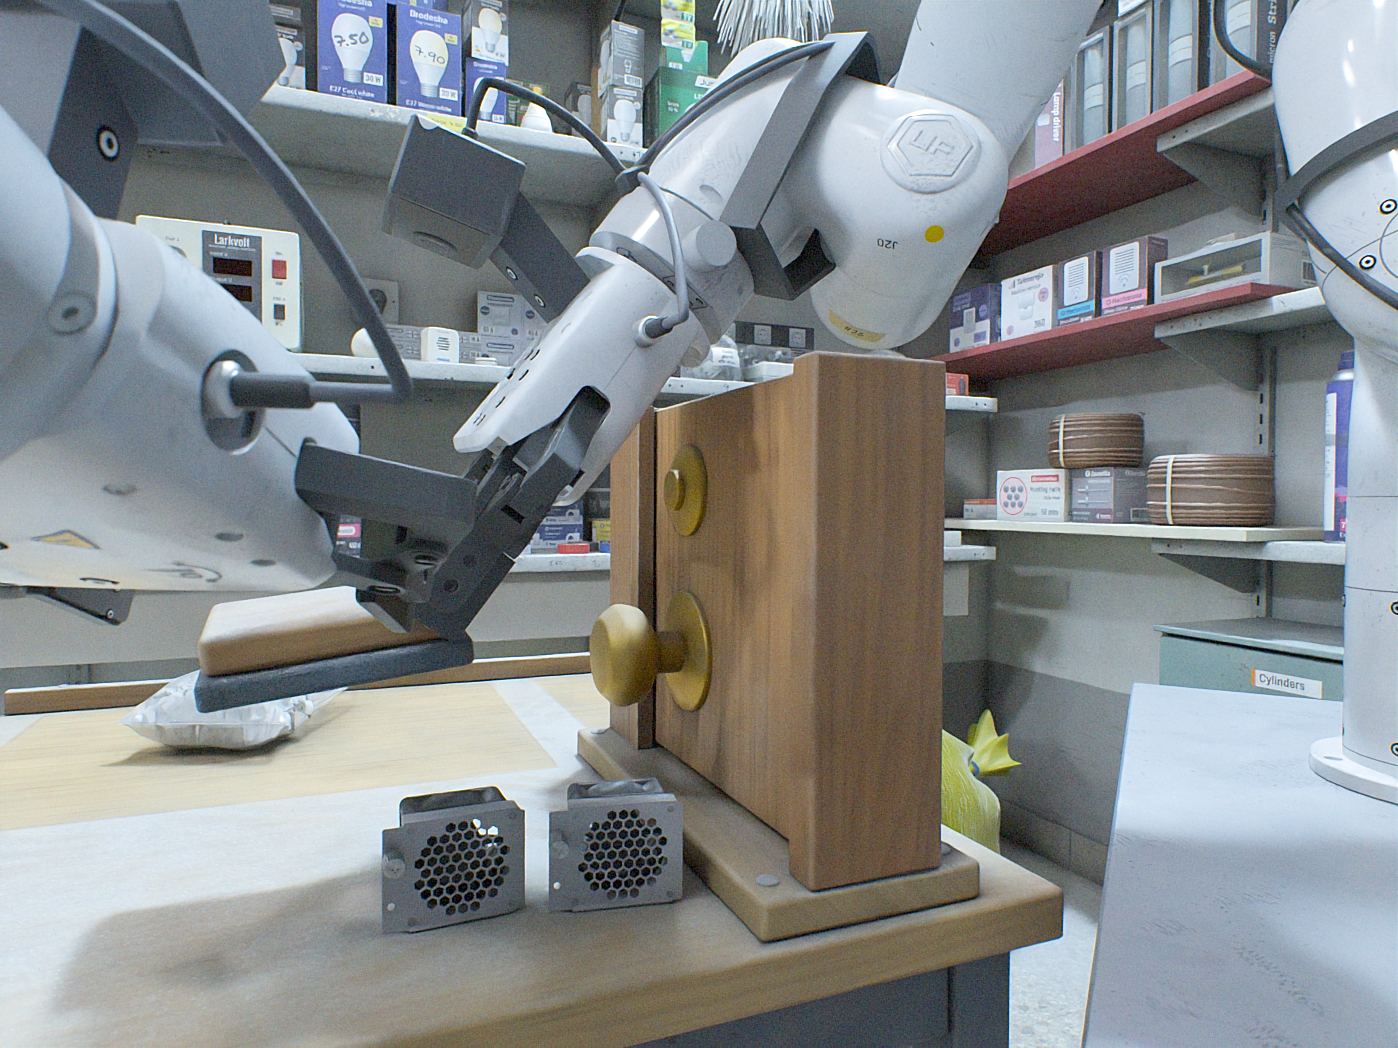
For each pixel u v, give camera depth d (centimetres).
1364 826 40.7
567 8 195.0
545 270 37.4
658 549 50.5
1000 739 201.1
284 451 19.6
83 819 43.3
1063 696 221.0
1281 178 44.0
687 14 165.6
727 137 38.2
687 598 45.4
